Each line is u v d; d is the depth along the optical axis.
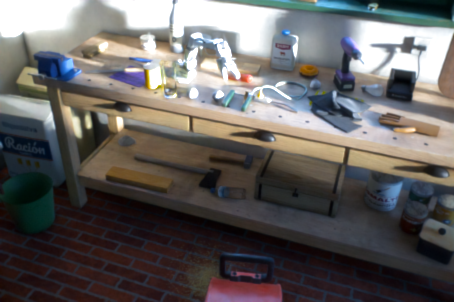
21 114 2.746
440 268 2.182
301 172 2.498
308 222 2.413
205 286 2.371
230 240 2.638
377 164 2.003
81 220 2.751
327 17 2.340
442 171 1.903
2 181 3.037
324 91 2.237
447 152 1.835
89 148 3.226
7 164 3.003
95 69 2.402
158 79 2.221
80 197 2.806
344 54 2.203
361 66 2.412
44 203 2.574
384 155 1.970
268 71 2.417
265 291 1.479
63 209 2.827
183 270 2.454
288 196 2.467
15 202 2.719
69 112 2.529
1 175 3.089
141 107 2.280
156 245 2.597
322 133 1.951
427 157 1.847
